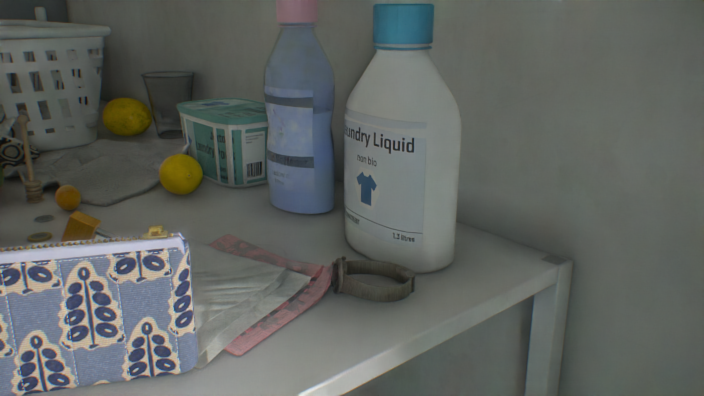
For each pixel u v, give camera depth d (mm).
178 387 393
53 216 702
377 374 432
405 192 533
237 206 742
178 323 390
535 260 587
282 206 720
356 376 417
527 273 559
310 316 481
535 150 602
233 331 444
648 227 529
